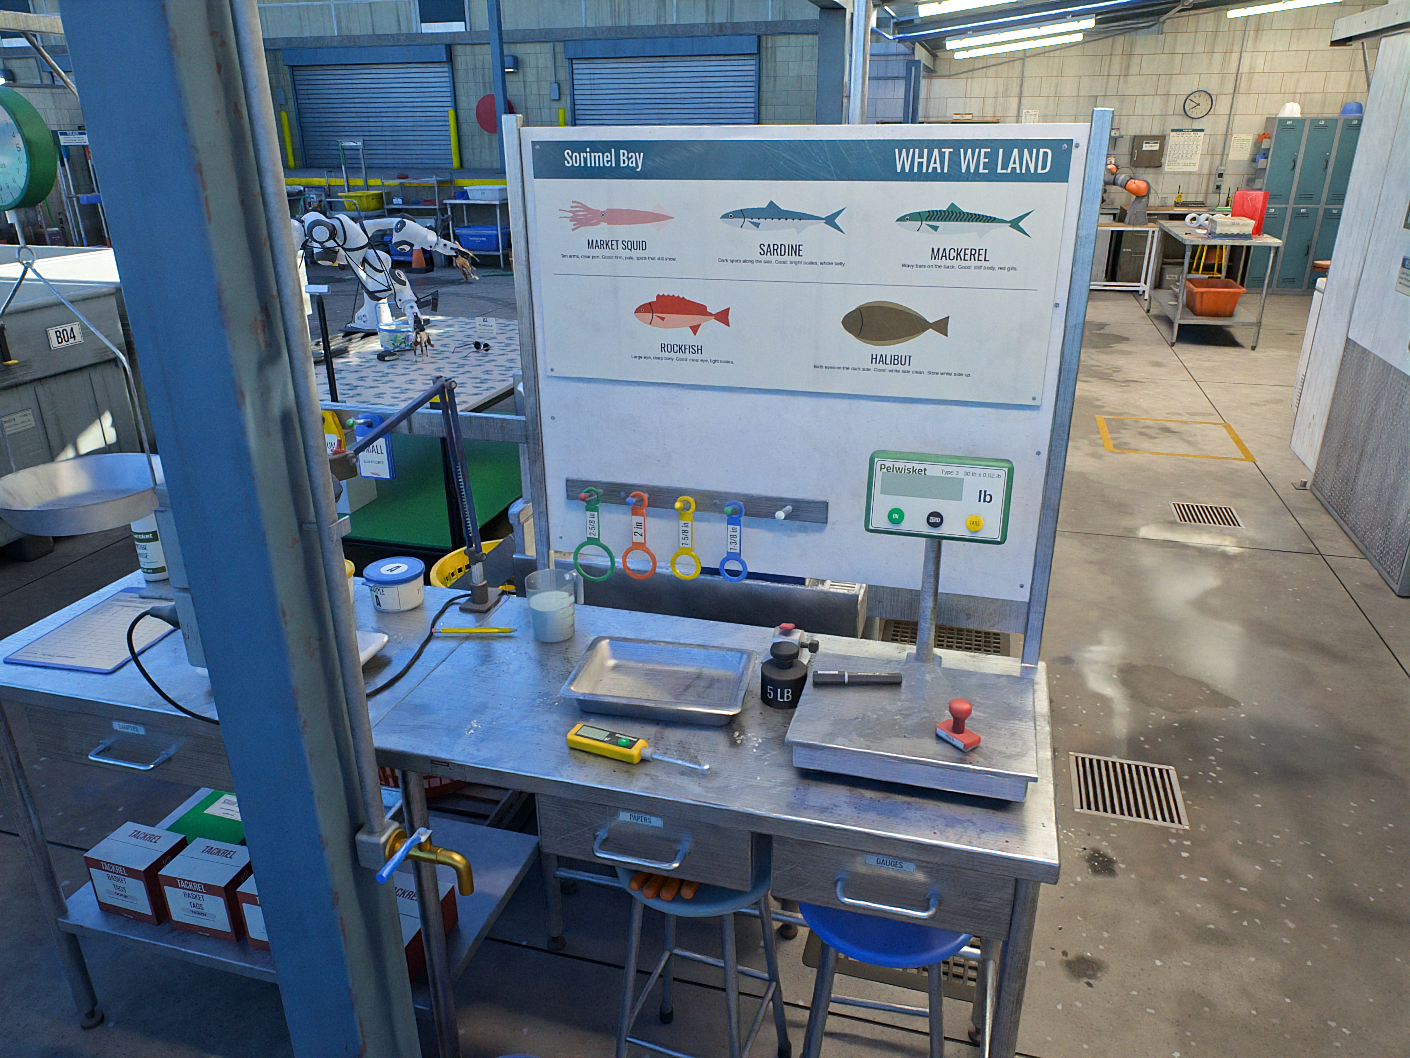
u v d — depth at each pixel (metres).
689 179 1.619
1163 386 7.187
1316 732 3.117
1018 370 1.590
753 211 1.610
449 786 2.589
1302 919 2.389
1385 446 4.241
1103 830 2.694
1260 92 10.647
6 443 1.869
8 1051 2.072
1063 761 2.985
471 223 13.607
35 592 4.125
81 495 1.961
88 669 1.772
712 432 1.776
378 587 1.951
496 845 2.206
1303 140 10.323
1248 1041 2.074
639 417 1.803
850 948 1.537
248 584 1.250
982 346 1.591
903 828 1.363
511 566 2.235
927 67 10.359
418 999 1.818
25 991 2.216
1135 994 2.187
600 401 1.812
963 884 1.382
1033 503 1.667
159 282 1.120
